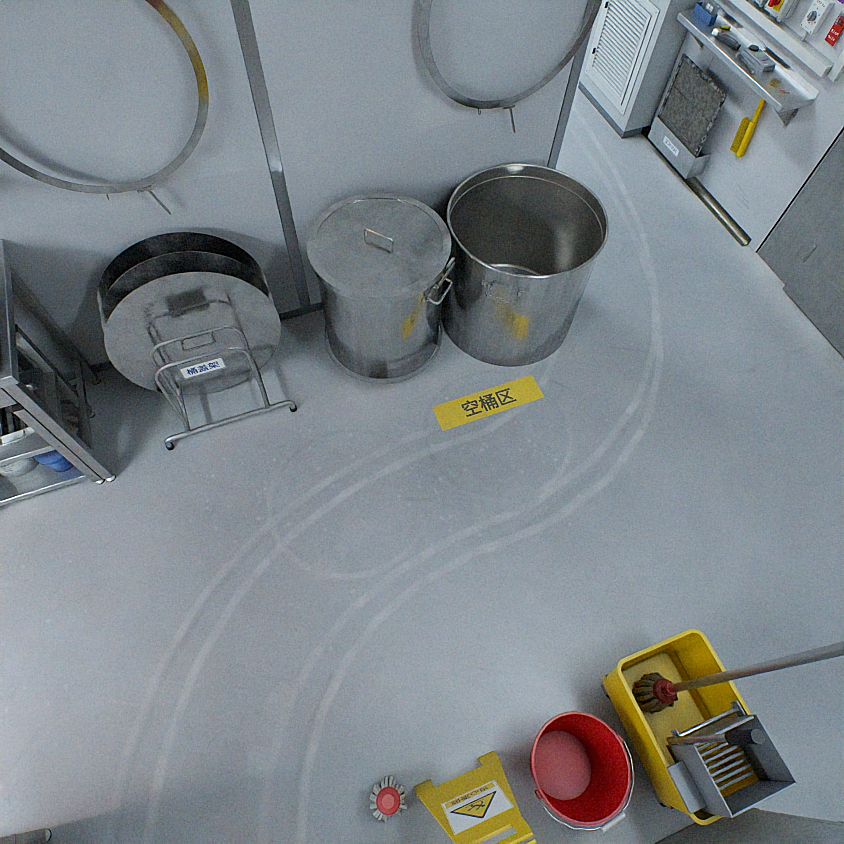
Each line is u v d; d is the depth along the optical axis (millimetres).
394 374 2555
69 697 2058
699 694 1961
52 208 1997
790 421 2652
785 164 2829
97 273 2273
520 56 2163
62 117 1777
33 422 1992
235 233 2352
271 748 1994
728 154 3120
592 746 1960
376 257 2172
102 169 1949
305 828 1888
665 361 2799
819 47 2512
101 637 2156
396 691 2086
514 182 2622
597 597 2258
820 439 2610
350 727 2029
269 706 2056
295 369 2740
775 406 2689
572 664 2140
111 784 1936
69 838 1864
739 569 2320
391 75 2044
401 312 2209
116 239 2182
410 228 2250
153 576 2266
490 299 2405
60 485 2349
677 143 3287
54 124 1785
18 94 1686
